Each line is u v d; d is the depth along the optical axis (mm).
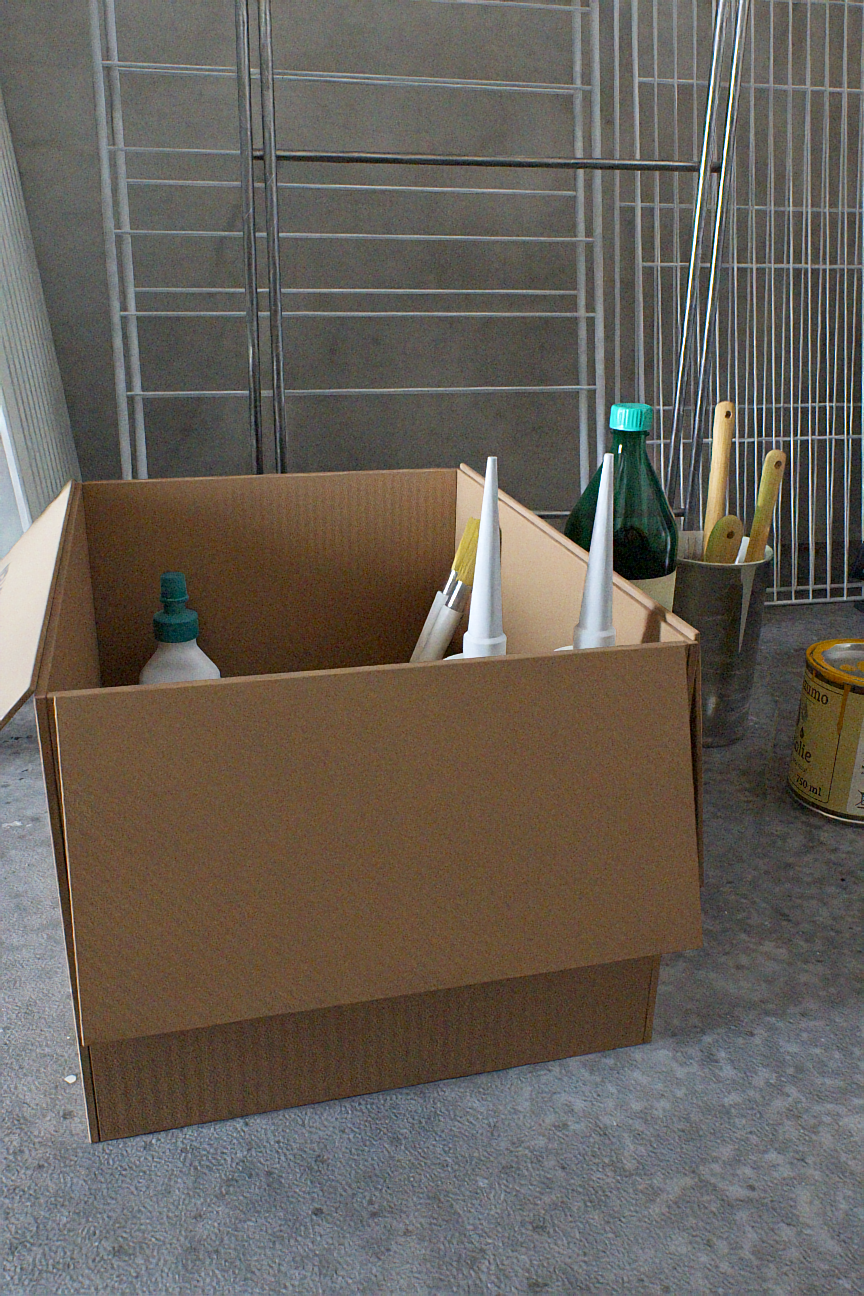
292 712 461
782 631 1219
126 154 1190
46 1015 608
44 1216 486
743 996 635
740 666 919
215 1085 530
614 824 498
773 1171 517
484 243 1312
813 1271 467
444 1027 554
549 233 1326
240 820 456
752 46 1218
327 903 466
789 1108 554
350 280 1292
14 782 859
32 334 1052
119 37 1148
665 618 537
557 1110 550
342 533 857
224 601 853
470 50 1231
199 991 453
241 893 457
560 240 1171
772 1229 486
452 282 1321
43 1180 504
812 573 1354
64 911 474
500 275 1331
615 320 1248
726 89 1312
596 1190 504
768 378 1463
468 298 1332
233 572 846
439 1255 471
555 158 1003
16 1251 469
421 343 1339
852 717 792
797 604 1303
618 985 574
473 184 1285
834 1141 534
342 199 1257
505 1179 509
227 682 454
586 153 1302
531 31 1239
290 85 1202
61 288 1223
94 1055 506
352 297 1300
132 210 1211
